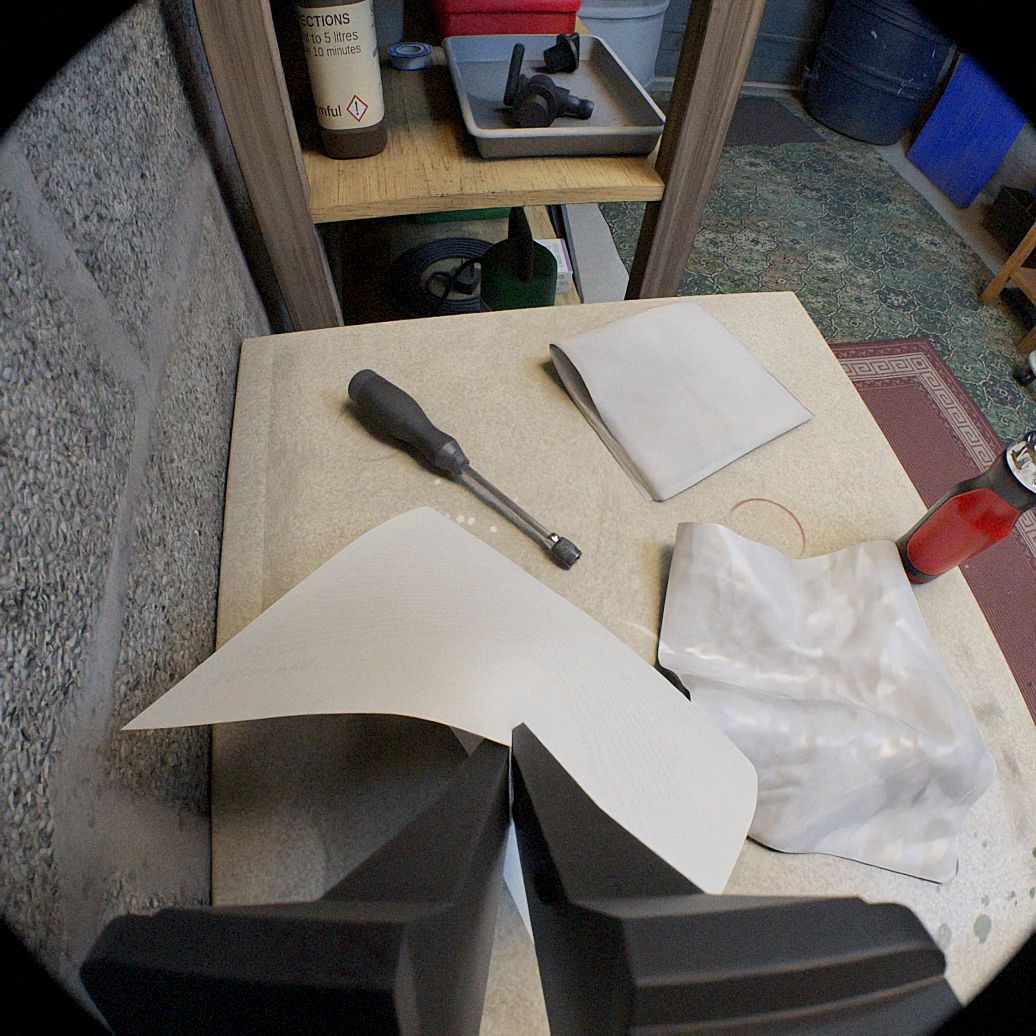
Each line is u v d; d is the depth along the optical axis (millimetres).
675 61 2545
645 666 219
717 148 455
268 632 188
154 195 304
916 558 347
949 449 1466
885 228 2022
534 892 87
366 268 955
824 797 266
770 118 2434
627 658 206
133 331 272
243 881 263
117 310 256
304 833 276
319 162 478
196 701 152
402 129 514
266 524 363
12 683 161
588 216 1919
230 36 318
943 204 2197
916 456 1445
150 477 278
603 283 1736
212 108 416
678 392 428
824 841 280
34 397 190
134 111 276
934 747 267
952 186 2190
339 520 367
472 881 71
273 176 410
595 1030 52
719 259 1826
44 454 194
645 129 476
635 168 494
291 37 795
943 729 277
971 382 1618
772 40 2475
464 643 136
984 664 337
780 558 355
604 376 413
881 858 277
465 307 907
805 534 379
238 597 338
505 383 434
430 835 76
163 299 311
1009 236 2018
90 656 206
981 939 255
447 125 520
